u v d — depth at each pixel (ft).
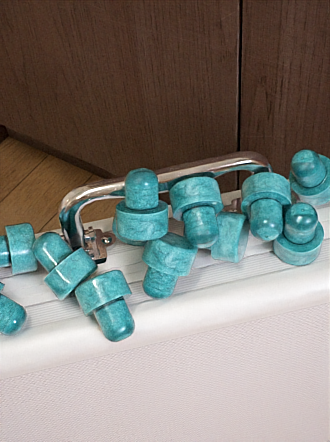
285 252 1.330
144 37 2.220
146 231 1.233
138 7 2.143
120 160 2.793
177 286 1.344
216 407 1.611
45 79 2.697
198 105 2.299
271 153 2.259
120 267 1.379
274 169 2.305
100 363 1.343
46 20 2.442
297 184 1.429
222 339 1.381
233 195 1.486
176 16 2.079
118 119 2.607
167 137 2.513
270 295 1.323
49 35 2.492
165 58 2.233
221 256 1.319
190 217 1.269
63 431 1.524
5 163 3.370
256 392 1.599
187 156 2.524
